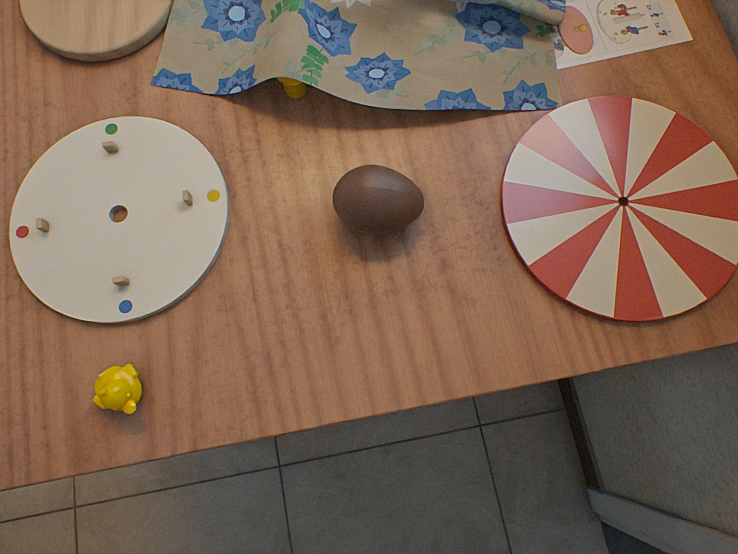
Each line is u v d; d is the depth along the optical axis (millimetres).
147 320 463
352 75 502
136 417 442
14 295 472
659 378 780
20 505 1143
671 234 462
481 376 443
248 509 1129
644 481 886
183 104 517
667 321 451
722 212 466
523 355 447
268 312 462
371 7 514
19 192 488
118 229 477
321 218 483
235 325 460
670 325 450
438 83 497
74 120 515
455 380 443
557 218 468
